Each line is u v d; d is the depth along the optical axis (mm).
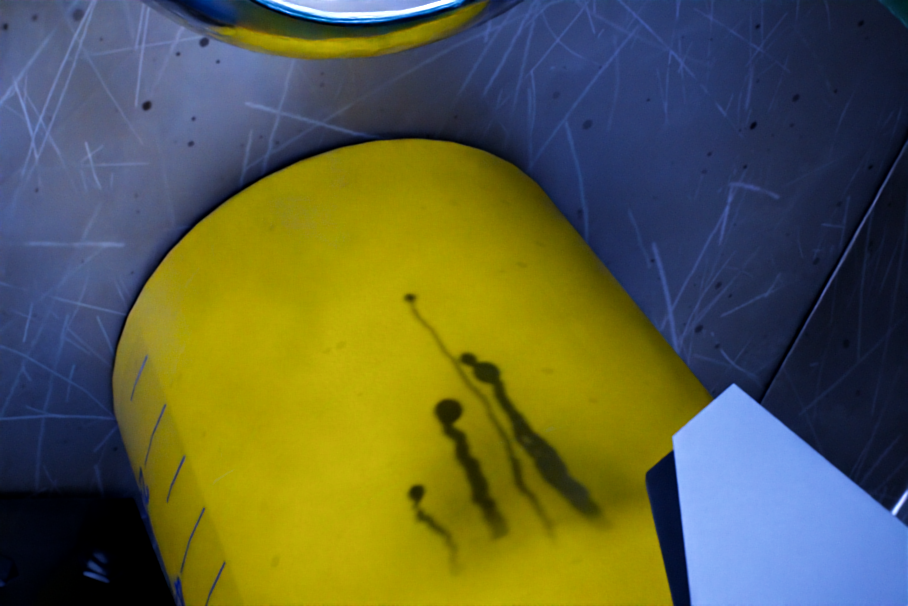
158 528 340
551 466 285
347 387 306
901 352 414
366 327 313
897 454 414
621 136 380
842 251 431
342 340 313
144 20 317
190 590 321
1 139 321
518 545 275
